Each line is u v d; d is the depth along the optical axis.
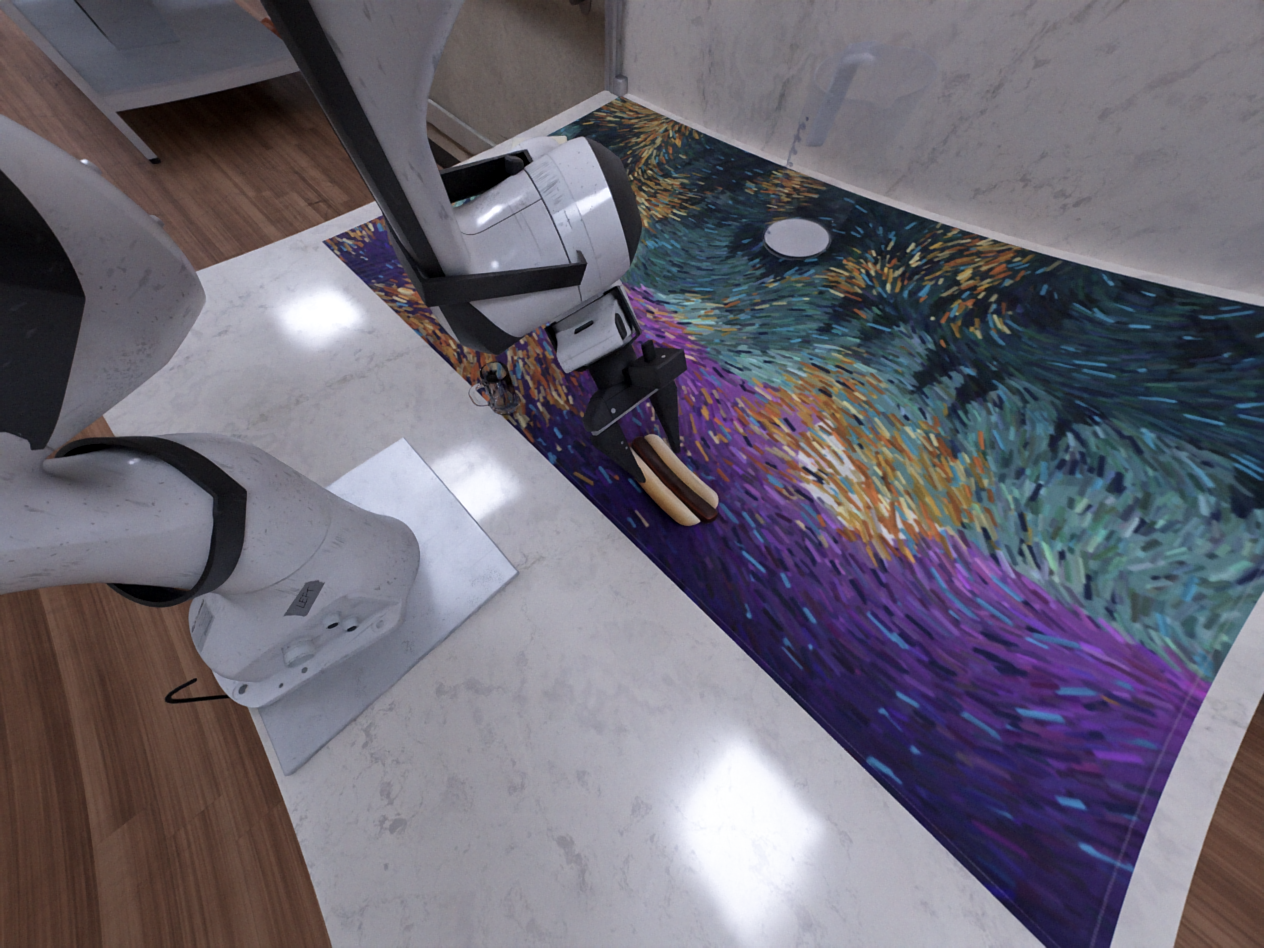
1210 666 0.414
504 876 0.351
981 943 0.333
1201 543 0.465
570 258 0.278
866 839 0.356
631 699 0.405
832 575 0.456
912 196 0.764
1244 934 0.869
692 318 0.664
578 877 0.349
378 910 0.347
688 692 0.407
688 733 0.391
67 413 0.197
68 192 0.186
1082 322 0.616
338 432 0.579
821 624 0.432
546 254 0.272
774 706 0.399
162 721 1.064
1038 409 0.551
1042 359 0.589
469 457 0.551
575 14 1.199
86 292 0.185
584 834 0.360
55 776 1.030
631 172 0.879
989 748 0.383
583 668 0.420
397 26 0.136
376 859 0.360
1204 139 0.577
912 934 0.334
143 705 1.083
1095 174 0.633
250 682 0.412
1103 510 0.484
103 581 0.243
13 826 0.996
